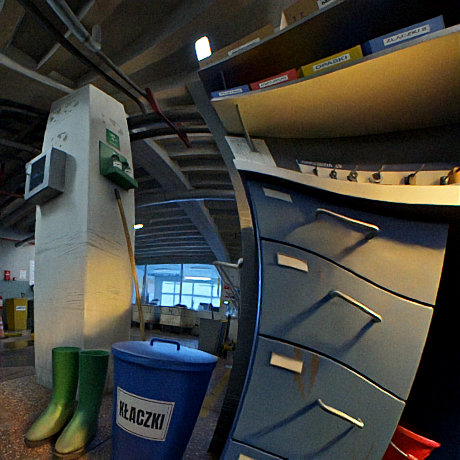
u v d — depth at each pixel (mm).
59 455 776
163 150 1498
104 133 693
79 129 656
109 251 1081
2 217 4553
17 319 5571
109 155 803
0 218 4198
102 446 882
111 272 1143
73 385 912
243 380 664
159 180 2165
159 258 7690
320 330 182
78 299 1099
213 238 3999
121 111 610
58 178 875
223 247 4441
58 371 869
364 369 101
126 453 667
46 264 1207
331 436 183
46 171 829
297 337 223
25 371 1894
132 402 590
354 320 105
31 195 969
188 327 7133
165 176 2005
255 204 185
